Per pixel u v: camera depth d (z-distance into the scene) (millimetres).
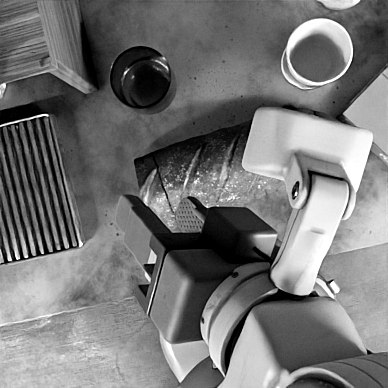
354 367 220
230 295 279
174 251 295
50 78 727
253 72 701
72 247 717
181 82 710
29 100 730
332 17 690
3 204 732
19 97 732
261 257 308
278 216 703
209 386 842
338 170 269
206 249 308
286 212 702
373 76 687
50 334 1670
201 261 292
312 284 267
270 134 282
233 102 705
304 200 250
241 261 302
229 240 297
